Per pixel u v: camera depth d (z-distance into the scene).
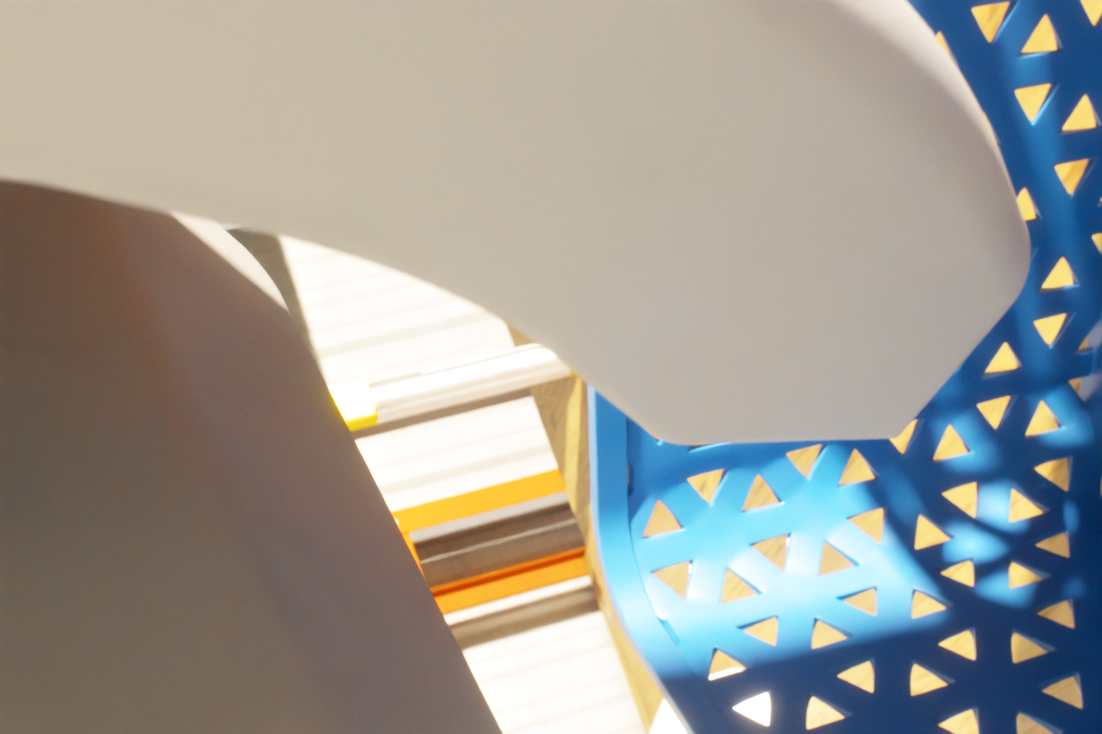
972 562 0.372
